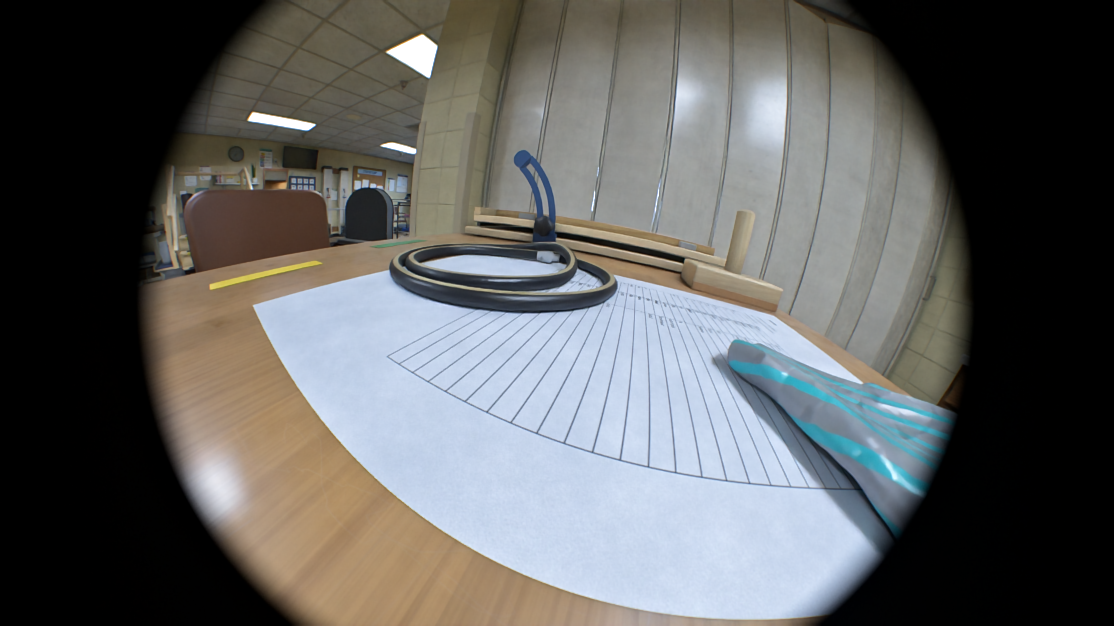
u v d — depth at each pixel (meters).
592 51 0.820
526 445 0.056
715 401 0.080
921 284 0.524
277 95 1.301
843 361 0.123
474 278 0.161
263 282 0.110
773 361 0.077
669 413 0.073
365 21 0.835
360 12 0.735
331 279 0.142
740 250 0.287
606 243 0.561
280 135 2.390
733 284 0.279
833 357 0.130
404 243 0.329
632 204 1.011
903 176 0.452
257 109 1.370
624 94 0.872
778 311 0.271
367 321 0.099
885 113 0.385
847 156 0.577
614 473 0.050
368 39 1.038
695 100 0.769
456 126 0.969
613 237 0.446
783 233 0.811
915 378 0.516
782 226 0.801
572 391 0.081
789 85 0.565
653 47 0.726
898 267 0.577
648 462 0.054
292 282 0.122
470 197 1.125
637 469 0.051
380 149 4.642
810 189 0.718
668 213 0.963
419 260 0.217
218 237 0.245
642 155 0.927
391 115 2.750
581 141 0.997
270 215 0.374
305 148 3.199
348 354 0.073
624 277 0.293
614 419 0.069
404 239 0.374
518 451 0.054
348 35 0.914
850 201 0.630
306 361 0.061
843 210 0.664
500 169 1.153
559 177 1.064
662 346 0.123
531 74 0.927
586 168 1.040
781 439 0.057
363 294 0.128
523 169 0.445
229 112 1.117
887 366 0.722
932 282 0.476
